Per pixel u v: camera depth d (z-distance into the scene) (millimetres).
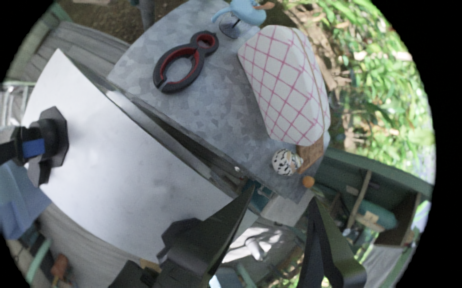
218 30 217
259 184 918
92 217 306
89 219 302
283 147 366
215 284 1391
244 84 276
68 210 262
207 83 250
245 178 1041
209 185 421
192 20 191
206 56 223
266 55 176
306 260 57
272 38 142
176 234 413
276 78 193
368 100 934
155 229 398
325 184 972
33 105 121
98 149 279
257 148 332
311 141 205
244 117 297
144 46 183
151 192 363
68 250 838
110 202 323
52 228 702
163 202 383
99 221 318
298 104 188
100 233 327
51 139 174
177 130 1078
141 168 337
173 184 380
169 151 353
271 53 165
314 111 174
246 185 1031
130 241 376
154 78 193
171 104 239
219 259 72
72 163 251
